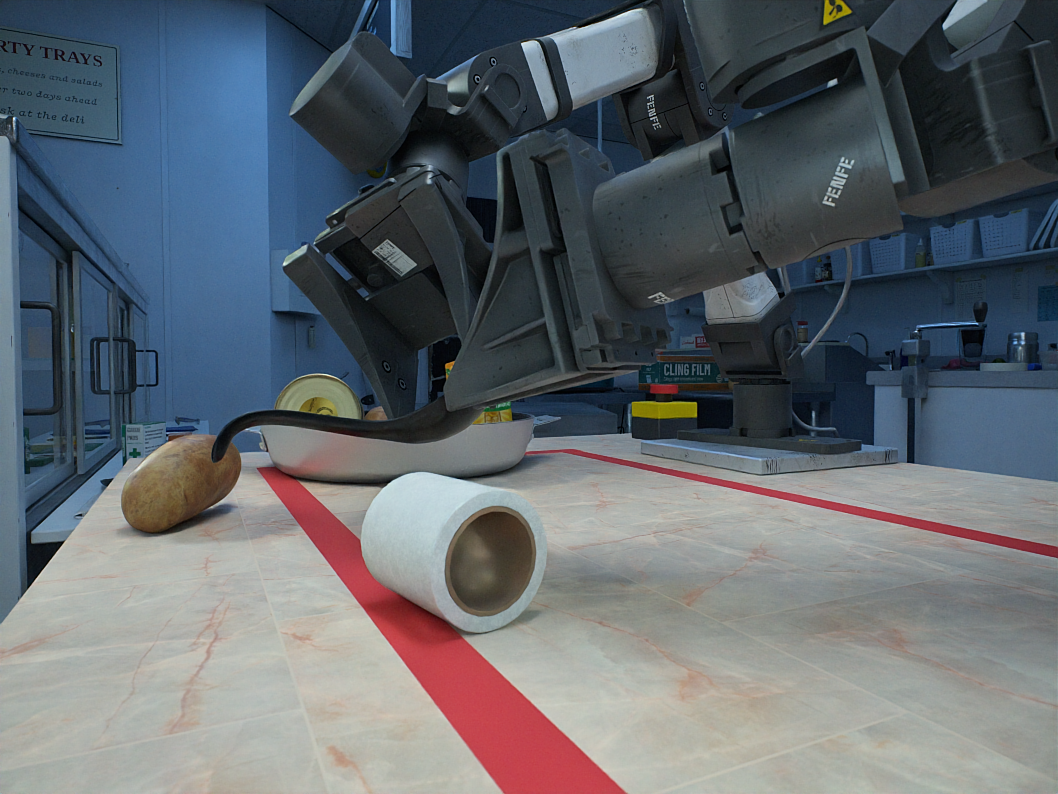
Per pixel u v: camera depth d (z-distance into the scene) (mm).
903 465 718
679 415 975
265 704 206
